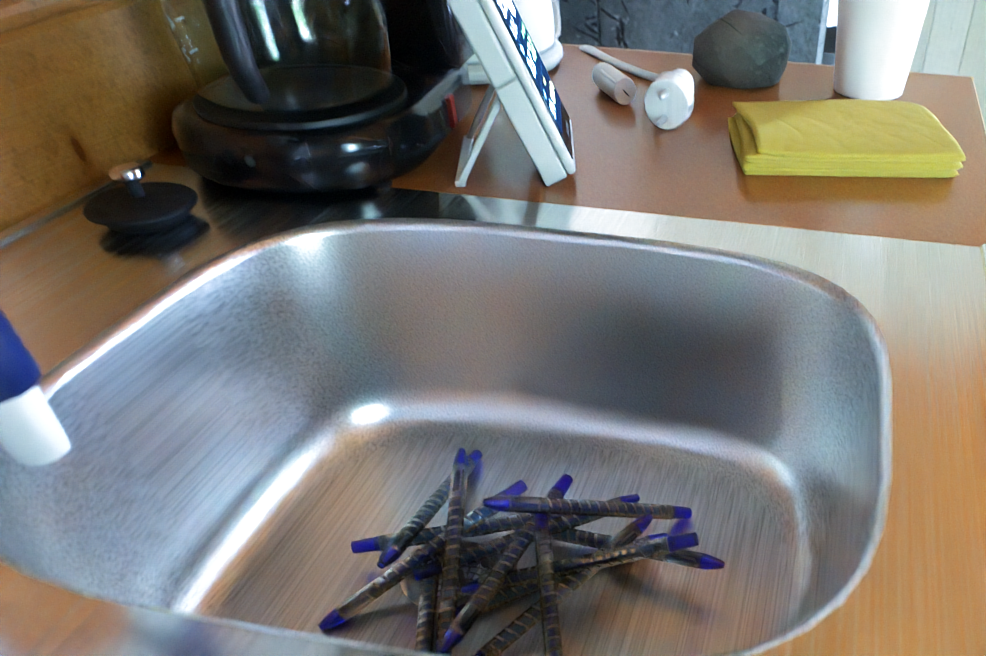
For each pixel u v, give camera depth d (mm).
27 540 340
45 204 497
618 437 579
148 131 563
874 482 342
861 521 357
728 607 476
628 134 624
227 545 482
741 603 478
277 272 487
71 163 510
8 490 339
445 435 584
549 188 543
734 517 532
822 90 720
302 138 492
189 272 444
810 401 500
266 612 463
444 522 523
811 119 596
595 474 560
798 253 482
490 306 536
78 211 496
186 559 454
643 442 576
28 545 339
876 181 568
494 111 509
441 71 593
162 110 572
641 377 553
